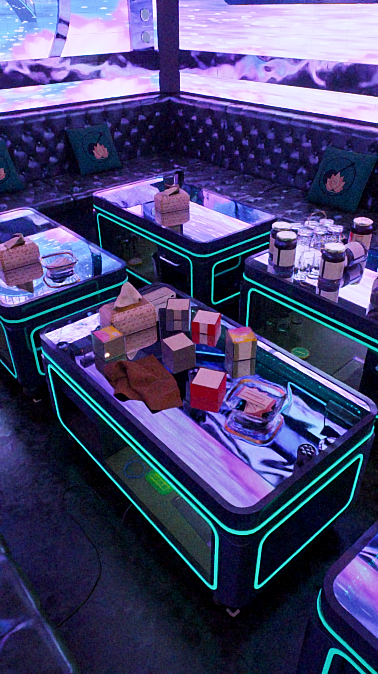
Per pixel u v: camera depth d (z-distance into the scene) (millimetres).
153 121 5036
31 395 2621
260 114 4251
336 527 1955
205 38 4594
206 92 4833
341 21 3570
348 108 3772
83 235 4378
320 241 2563
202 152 4915
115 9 4480
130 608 1705
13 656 1193
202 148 4899
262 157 4361
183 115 4966
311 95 3972
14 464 2246
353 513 2007
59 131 4451
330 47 3704
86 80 4582
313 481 1486
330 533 1934
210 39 4553
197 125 4858
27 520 2001
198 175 4486
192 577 1794
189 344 1881
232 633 1633
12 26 4005
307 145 3979
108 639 1623
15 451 2311
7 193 4127
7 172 4094
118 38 4610
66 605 1716
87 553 1877
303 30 3819
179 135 5118
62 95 4498
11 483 2157
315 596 1730
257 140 4350
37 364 2436
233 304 3405
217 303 3065
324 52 3755
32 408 2556
